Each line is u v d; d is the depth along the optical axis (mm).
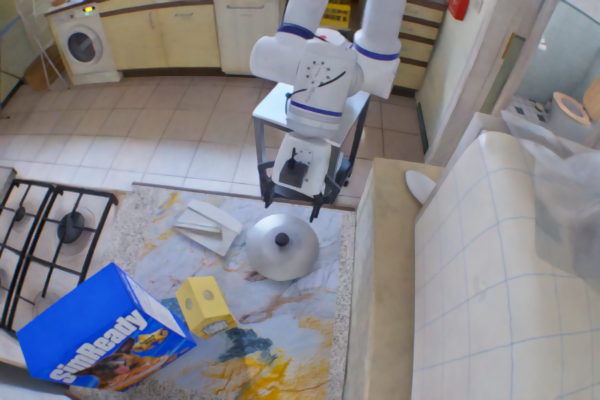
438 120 1900
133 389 537
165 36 2073
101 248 748
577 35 1872
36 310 611
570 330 192
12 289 616
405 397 403
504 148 293
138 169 1950
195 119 2201
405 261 523
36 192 827
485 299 249
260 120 1237
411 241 543
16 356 393
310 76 536
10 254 701
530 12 1046
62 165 1952
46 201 779
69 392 483
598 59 1903
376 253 529
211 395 553
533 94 2620
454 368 268
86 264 682
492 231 265
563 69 2245
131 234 732
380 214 569
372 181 646
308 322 648
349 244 749
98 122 2187
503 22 1115
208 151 2045
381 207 576
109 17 1880
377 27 879
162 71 2445
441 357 303
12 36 2151
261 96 2349
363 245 642
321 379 584
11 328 563
